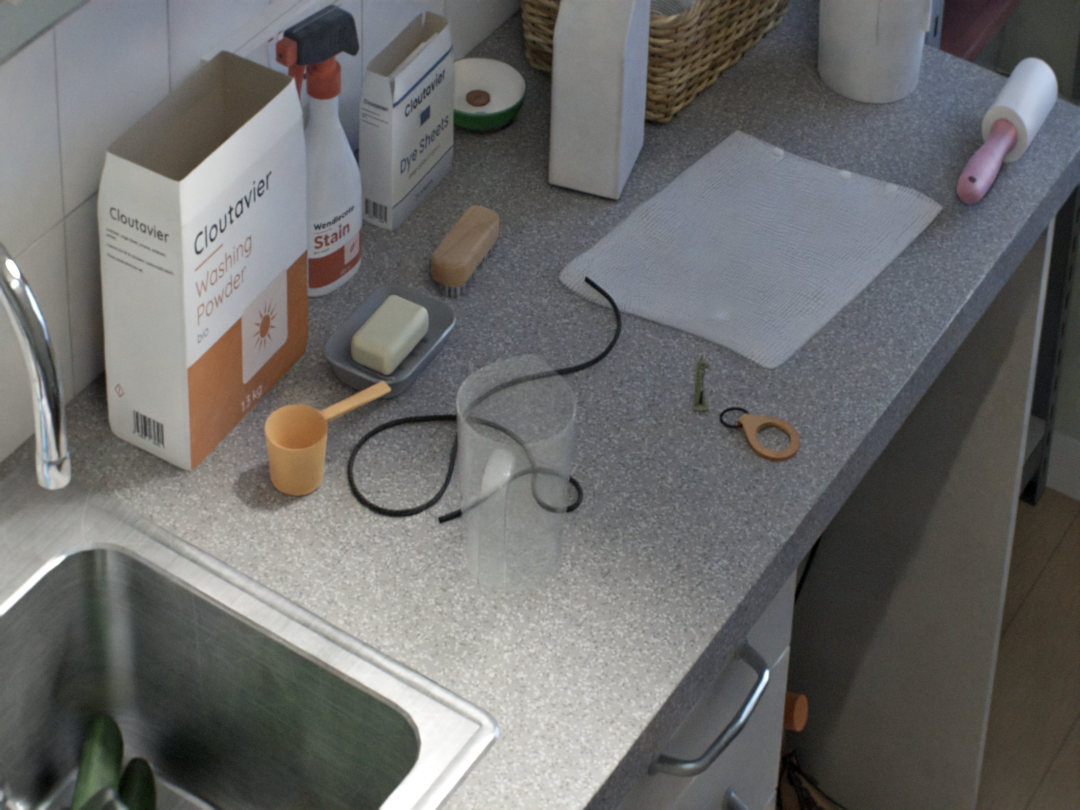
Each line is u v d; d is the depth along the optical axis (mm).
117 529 2195
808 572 3159
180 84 2346
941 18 2932
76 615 2197
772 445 2328
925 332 2465
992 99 2784
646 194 2613
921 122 2741
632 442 2321
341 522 2221
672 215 2573
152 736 2236
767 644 2379
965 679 3132
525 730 2048
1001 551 3033
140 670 2216
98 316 2327
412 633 2124
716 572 2198
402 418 2322
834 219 2590
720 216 2582
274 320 2325
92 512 2209
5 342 2216
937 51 2852
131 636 2208
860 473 2359
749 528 2242
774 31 2864
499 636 2127
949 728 3174
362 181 2534
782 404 2372
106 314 2236
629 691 2087
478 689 2080
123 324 2228
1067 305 3714
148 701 2224
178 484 2246
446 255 2453
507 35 2828
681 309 2466
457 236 2477
